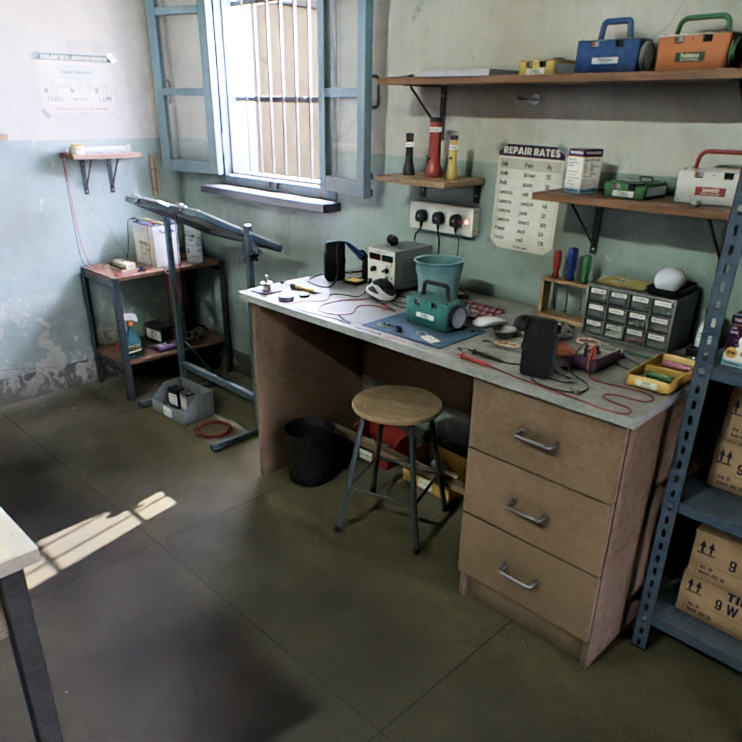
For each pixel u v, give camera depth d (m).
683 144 1.811
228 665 1.798
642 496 1.703
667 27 1.761
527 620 1.927
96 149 3.174
